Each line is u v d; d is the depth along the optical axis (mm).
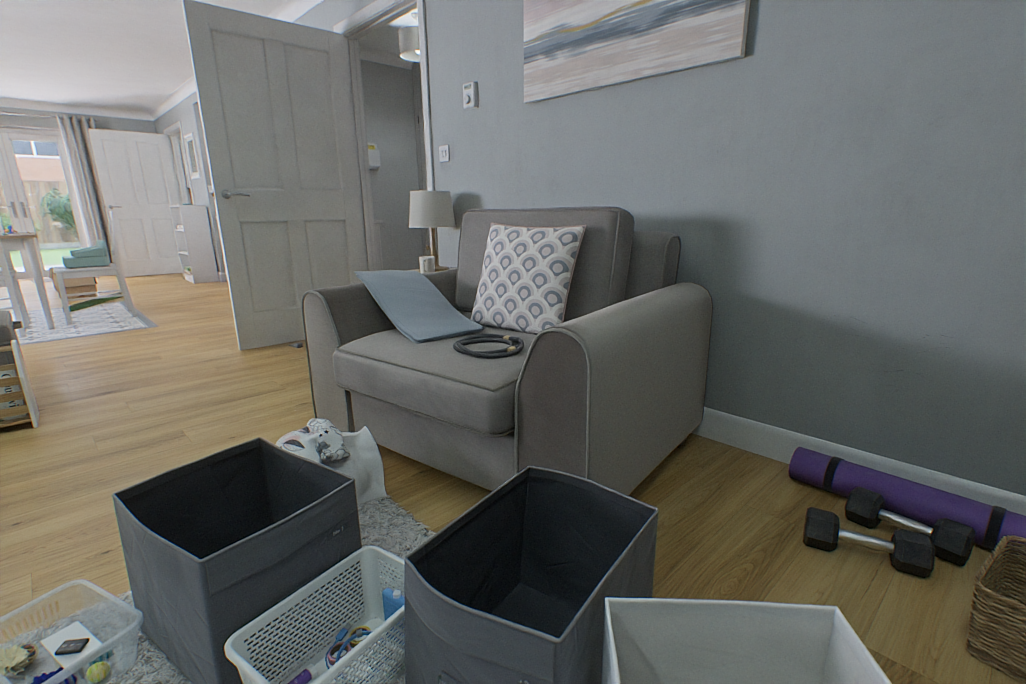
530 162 2406
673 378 1622
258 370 2928
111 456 1905
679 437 1772
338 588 1037
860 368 1580
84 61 5106
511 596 1167
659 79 1869
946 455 1466
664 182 1934
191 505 1164
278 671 936
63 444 2010
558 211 1847
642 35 1848
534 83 2252
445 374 1430
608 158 2092
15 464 1852
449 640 741
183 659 961
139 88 6219
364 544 1352
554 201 2346
